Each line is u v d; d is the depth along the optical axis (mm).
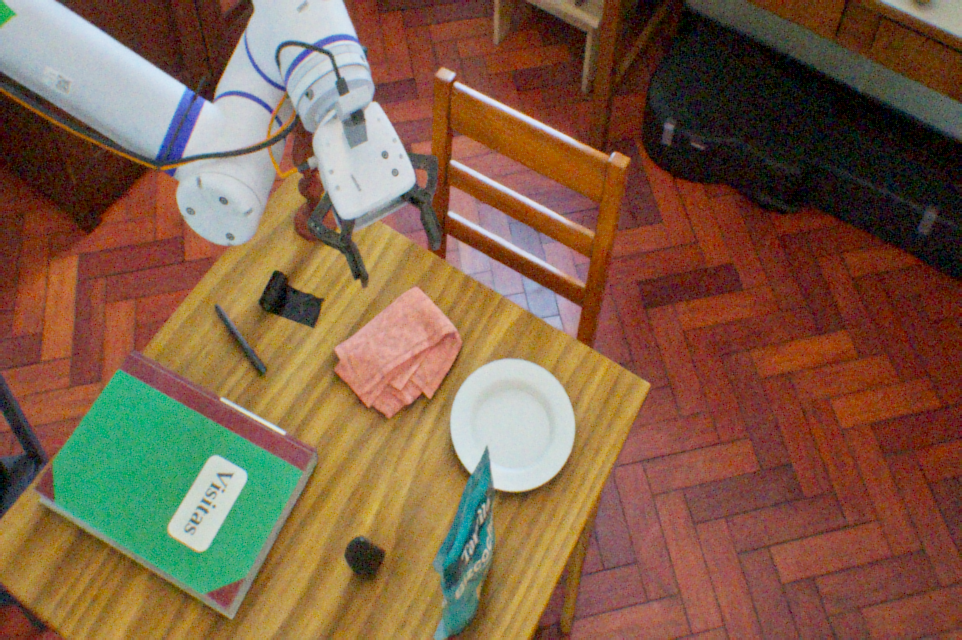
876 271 2560
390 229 1615
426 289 1550
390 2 3111
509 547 1318
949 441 2290
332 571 1295
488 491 1174
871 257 2586
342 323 1511
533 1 2816
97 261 2525
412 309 1481
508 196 1670
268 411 1424
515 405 1432
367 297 1539
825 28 2082
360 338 1461
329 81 1085
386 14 3079
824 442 2281
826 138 2603
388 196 1092
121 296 2466
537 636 1307
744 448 2268
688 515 2174
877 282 2541
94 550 1304
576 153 1543
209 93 2800
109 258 2531
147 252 2544
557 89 2909
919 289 2531
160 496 1317
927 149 2781
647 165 2749
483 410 1426
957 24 1932
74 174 2414
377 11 3086
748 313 2478
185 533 1289
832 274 2552
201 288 1542
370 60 2961
